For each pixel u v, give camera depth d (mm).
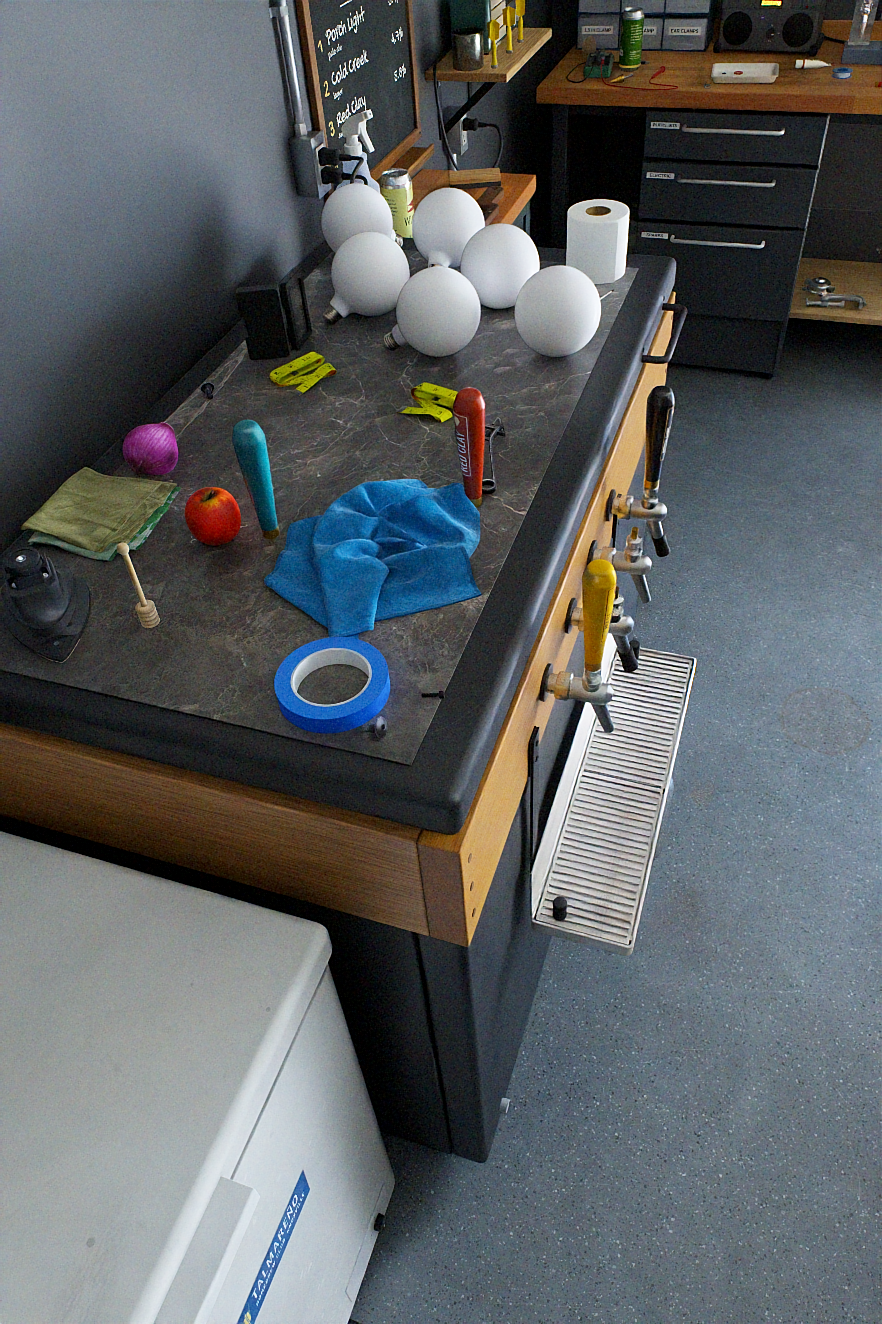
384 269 1457
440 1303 1469
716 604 2536
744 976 1808
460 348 1404
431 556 1053
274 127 1740
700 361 3347
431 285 1344
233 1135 855
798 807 2068
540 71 3245
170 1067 893
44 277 1276
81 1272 779
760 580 2592
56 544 1148
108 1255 786
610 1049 1727
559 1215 1544
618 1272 1483
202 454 1288
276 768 912
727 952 1844
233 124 1617
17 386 1267
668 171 2917
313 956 970
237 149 1642
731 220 2955
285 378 1413
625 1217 1536
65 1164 839
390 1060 1366
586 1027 1758
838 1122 1616
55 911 1019
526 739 1120
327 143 1905
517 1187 1577
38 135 1219
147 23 1370
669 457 3029
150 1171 830
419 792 871
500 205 2216
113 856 1182
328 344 1488
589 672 1111
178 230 1530
